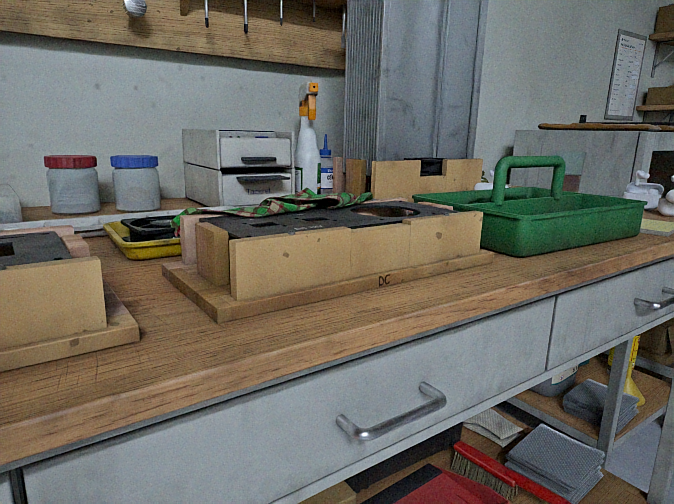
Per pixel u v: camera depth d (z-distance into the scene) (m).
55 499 0.283
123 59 0.840
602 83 1.771
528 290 0.460
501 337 0.527
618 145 1.180
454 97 0.959
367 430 0.386
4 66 0.747
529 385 0.591
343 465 0.422
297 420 0.380
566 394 1.469
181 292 0.405
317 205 0.505
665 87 1.880
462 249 0.494
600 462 1.112
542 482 1.063
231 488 0.356
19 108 0.770
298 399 0.376
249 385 0.295
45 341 0.282
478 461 1.089
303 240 0.376
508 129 1.509
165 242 0.496
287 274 0.374
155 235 0.519
